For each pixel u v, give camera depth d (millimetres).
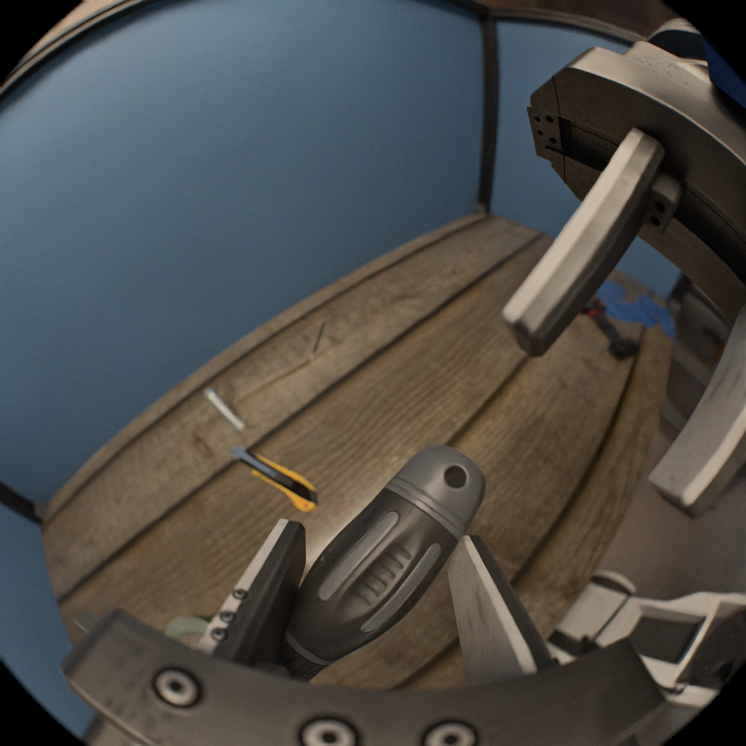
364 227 664
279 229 521
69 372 342
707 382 637
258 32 220
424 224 800
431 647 245
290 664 54
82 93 105
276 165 431
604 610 259
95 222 269
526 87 499
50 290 256
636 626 202
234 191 412
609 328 503
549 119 54
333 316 622
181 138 290
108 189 256
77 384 364
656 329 510
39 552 258
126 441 466
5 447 237
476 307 598
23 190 126
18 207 134
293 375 530
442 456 87
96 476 414
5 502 216
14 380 241
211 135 319
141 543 336
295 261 594
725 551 460
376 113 473
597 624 246
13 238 152
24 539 228
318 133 436
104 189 250
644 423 379
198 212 391
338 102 410
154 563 317
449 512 76
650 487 857
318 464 418
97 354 377
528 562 295
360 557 69
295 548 73
